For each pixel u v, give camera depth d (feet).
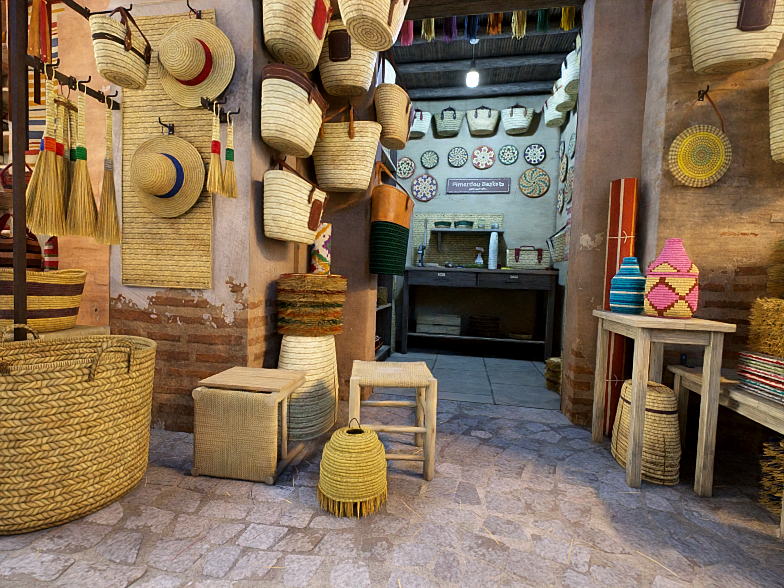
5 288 4.450
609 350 5.767
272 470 4.133
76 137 4.909
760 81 5.189
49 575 2.842
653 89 5.707
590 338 6.208
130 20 4.839
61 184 4.730
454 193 12.742
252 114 5.056
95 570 2.898
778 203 5.231
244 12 5.000
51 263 6.383
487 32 8.892
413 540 3.362
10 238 5.721
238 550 3.155
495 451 5.172
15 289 4.247
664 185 5.485
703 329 4.102
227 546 3.199
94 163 5.499
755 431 5.396
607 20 5.991
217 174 4.600
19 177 4.196
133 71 4.740
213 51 4.941
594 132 6.094
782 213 5.220
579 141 6.544
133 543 3.193
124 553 3.078
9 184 6.559
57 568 2.909
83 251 5.586
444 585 2.880
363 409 6.620
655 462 4.456
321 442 5.264
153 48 5.235
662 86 5.499
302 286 5.369
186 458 4.676
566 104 10.118
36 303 4.645
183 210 5.164
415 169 12.972
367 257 6.841
